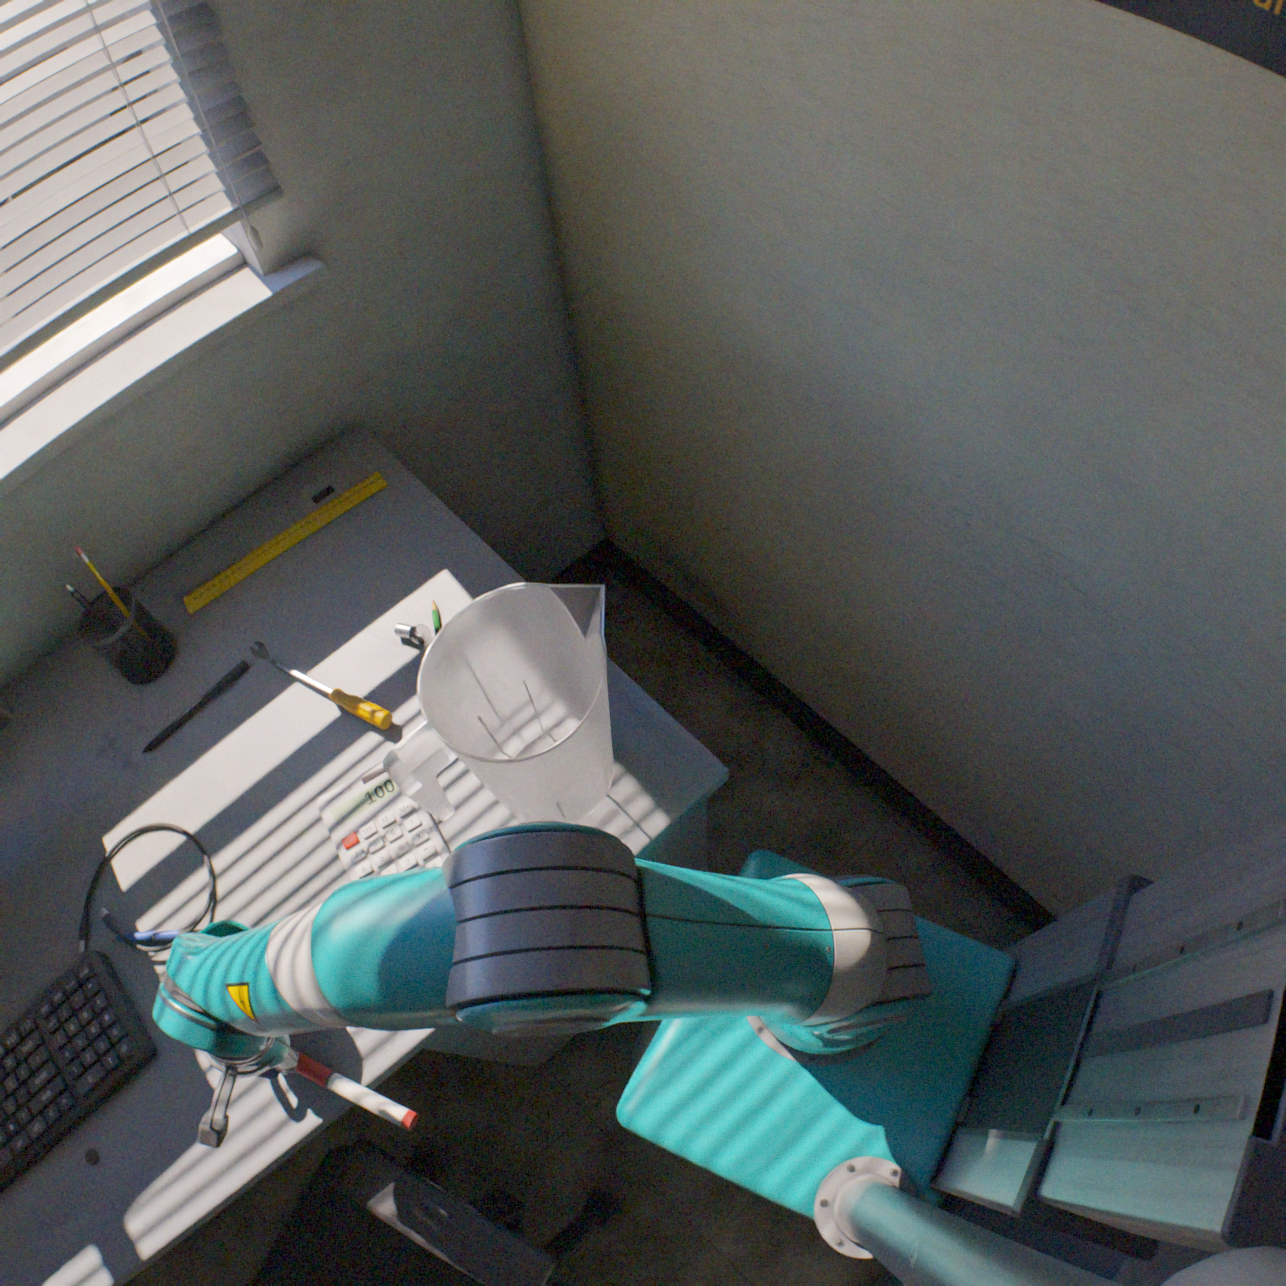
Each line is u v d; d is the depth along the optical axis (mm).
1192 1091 305
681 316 1040
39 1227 540
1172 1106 309
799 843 1479
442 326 1099
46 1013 639
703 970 354
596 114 878
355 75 758
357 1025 335
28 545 820
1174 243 491
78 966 672
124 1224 552
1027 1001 597
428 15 762
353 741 820
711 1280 1076
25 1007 664
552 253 1150
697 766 785
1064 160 516
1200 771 800
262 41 659
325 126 778
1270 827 347
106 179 614
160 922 717
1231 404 535
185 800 790
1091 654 843
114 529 905
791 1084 632
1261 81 362
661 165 863
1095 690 871
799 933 414
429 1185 645
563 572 1727
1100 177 503
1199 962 361
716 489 1272
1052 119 499
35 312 650
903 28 533
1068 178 524
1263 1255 82
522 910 302
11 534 794
